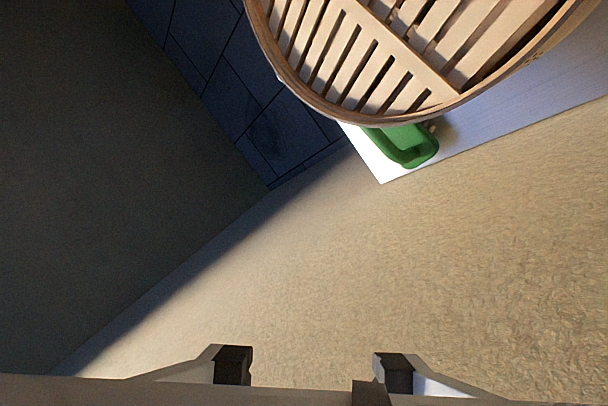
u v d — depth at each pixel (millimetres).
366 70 224
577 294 142
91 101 1732
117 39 1912
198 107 2106
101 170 1668
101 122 1732
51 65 1666
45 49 1670
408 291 224
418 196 366
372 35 204
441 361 158
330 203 639
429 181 386
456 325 171
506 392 126
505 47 201
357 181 654
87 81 1748
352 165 879
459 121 373
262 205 1668
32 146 1524
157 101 1952
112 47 1881
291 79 269
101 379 56
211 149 2078
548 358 127
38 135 1550
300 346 253
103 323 1497
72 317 1437
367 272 287
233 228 1595
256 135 1975
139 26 2018
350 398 52
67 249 1494
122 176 1720
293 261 461
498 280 179
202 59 1866
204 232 1899
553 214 197
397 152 364
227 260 852
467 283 193
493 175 292
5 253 1365
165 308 827
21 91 1558
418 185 398
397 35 197
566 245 170
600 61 271
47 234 1466
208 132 2099
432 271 226
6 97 1517
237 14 1505
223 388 54
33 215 1455
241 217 1898
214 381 85
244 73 1713
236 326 382
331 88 253
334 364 207
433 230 276
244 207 2103
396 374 85
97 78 1783
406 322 198
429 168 428
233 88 1845
